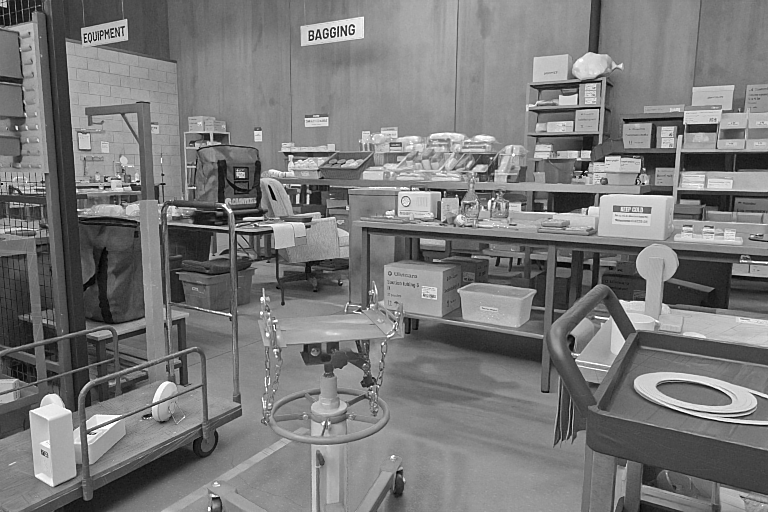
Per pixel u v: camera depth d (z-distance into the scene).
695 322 1.576
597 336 1.434
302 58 9.503
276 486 2.100
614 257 5.155
